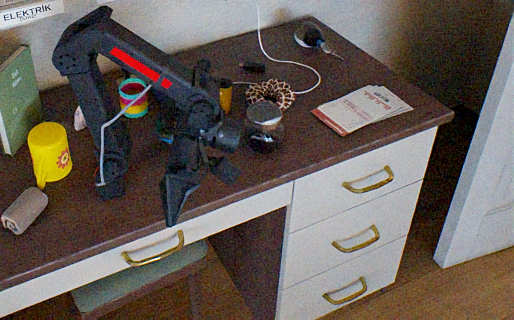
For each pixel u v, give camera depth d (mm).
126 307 1632
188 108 922
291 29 1597
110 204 1064
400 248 1483
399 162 1278
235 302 1621
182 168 911
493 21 2019
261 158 1144
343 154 1139
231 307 1608
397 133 1181
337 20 1741
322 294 1437
